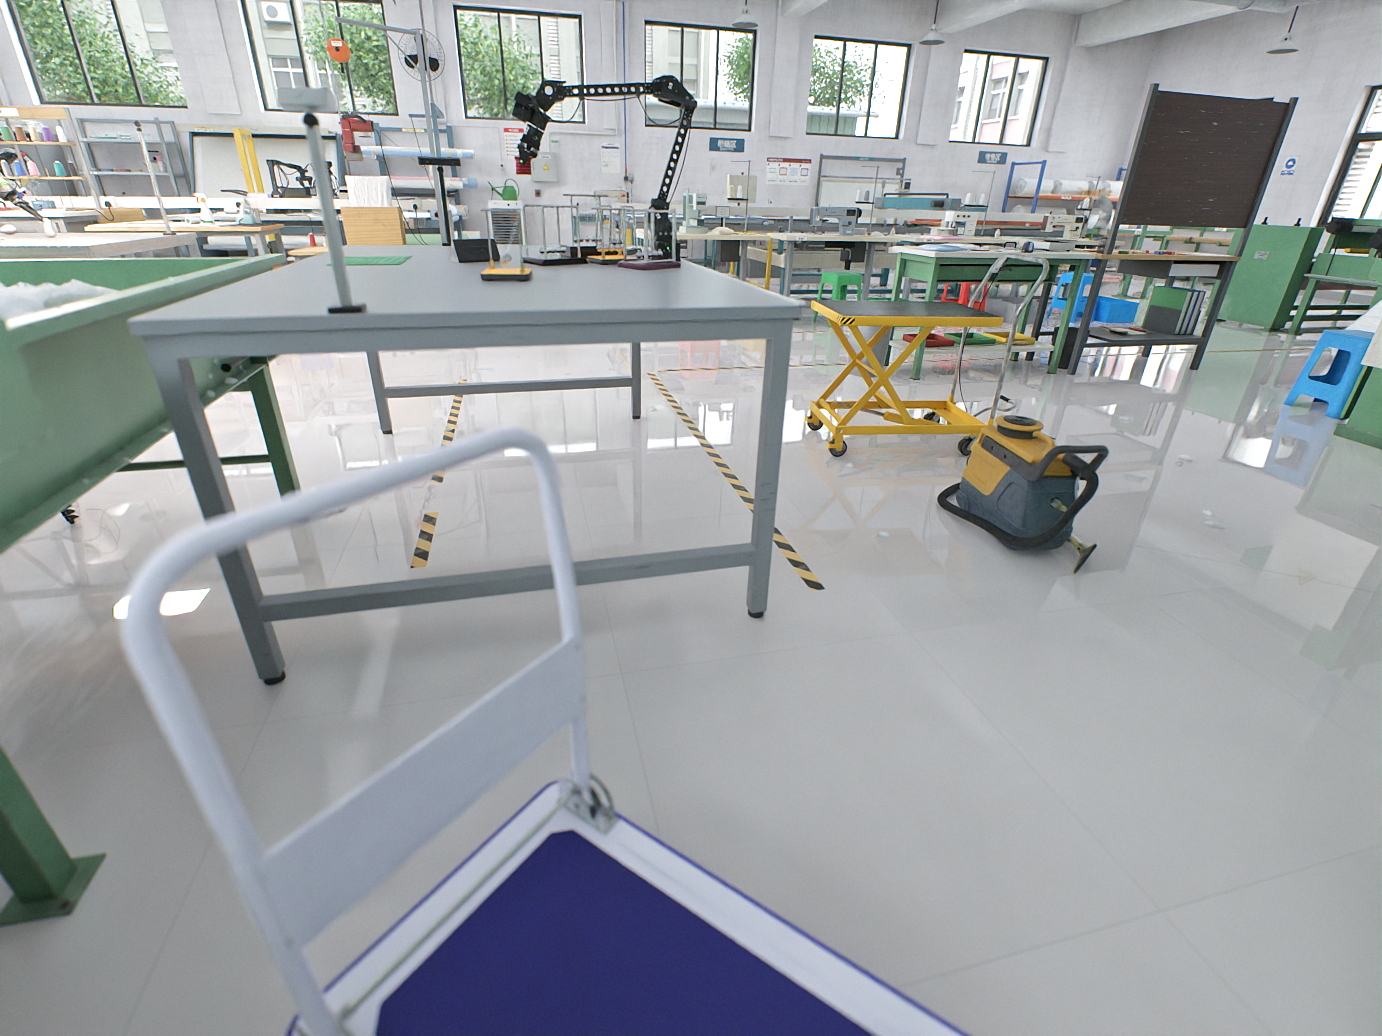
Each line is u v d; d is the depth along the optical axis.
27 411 0.874
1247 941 1.029
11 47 7.898
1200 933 1.040
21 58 8.005
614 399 3.722
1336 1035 0.908
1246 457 3.088
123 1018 0.898
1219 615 1.870
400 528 2.247
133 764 1.301
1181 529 2.372
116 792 1.239
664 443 3.077
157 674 0.486
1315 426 3.573
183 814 1.201
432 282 1.670
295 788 1.261
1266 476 2.870
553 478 0.799
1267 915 1.068
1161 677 1.617
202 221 5.102
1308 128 9.177
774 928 0.890
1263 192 4.223
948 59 10.517
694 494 2.558
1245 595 1.971
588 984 0.818
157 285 1.500
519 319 1.298
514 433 0.736
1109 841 1.193
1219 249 10.548
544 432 3.183
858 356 3.141
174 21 8.166
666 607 1.851
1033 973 0.983
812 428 3.283
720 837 1.187
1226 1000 0.950
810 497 2.556
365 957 0.843
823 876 1.122
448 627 1.743
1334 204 9.120
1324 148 9.015
